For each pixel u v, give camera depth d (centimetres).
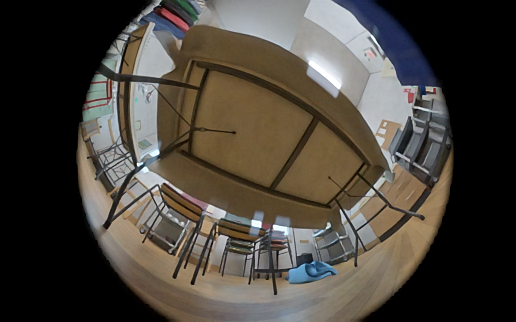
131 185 83.6
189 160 62.6
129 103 33.9
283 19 14.8
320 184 75.2
